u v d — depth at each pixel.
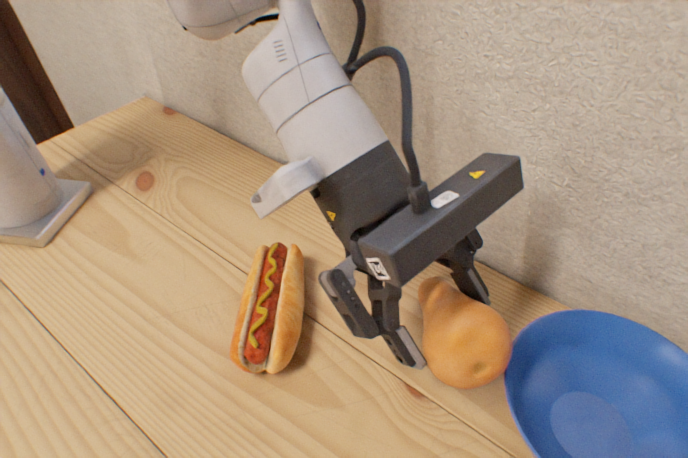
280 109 0.320
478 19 0.374
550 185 0.421
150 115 0.778
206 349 0.454
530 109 0.391
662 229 0.379
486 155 0.312
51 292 0.507
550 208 0.436
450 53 0.407
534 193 0.437
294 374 0.433
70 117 1.194
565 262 0.462
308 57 0.312
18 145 0.516
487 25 0.372
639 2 0.301
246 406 0.412
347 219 0.327
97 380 0.431
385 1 0.418
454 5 0.380
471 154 0.457
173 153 0.696
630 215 0.390
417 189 0.262
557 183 0.416
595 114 0.360
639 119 0.342
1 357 0.450
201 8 0.310
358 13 0.323
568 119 0.375
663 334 0.438
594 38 0.329
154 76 0.777
